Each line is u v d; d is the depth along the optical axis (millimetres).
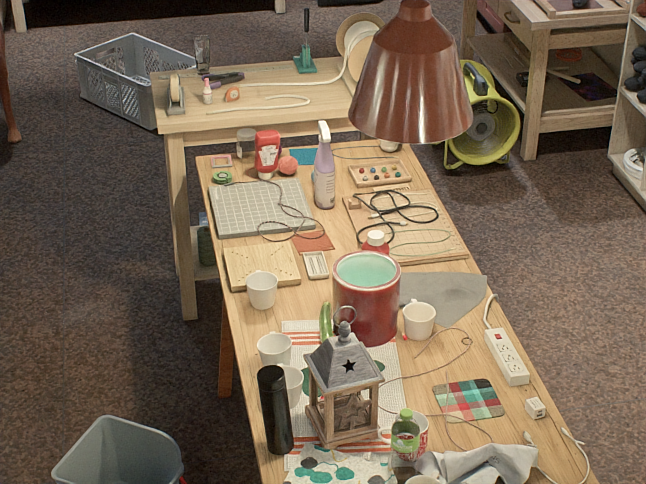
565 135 5568
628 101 5030
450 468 2491
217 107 3891
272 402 2499
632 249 4682
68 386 3938
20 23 6696
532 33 5054
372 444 2620
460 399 2755
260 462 2574
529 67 5692
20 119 5733
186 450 3662
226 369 3815
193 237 4398
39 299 4385
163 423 3773
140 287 4454
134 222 4874
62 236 4778
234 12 7006
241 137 3742
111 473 3505
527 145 5298
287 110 3870
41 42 6600
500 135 5253
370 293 2828
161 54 5945
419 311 2997
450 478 2504
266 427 2556
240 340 2963
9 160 5358
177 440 3702
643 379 3964
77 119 5732
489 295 3136
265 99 3941
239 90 4010
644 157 5121
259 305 3066
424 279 3201
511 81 5575
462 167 5290
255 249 3302
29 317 4285
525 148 5307
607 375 3983
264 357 2801
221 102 3925
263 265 3230
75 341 4157
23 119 5733
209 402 3864
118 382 3956
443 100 2221
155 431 3358
